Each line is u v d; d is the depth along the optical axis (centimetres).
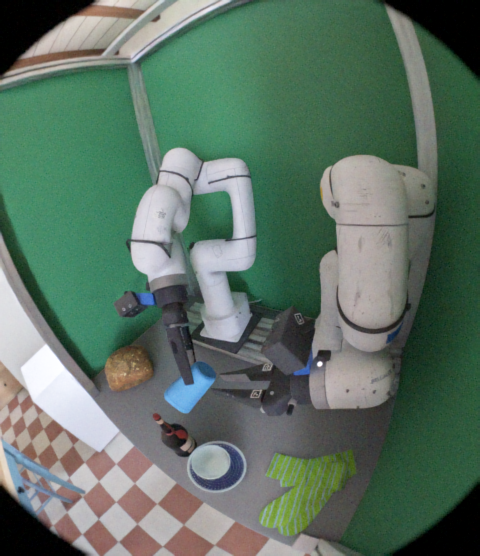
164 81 54.6
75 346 62.0
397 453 23.7
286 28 30.6
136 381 63.5
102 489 86.2
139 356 65.9
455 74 10.4
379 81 29.6
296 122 45.9
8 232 39.8
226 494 34.6
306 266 67.2
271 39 34.2
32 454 97.1
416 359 36.5
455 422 11.6
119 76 52.1
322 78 35.9
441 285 29.2
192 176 47.7
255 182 61.4
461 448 8.5
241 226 52.8
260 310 85.3
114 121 58.1
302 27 28.8
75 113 46.0
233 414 52.6
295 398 28.6
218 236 80.1
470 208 16.8
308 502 29.8
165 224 39.3
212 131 58.6
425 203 22.9
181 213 44.2
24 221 43.5
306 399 27.8
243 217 52.4
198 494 35.0
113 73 49.7
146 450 45.3
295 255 67.3
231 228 75.1
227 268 58.0
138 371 62.7
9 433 108.3
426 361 28.9
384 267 18.6
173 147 68.9
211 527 70.2
